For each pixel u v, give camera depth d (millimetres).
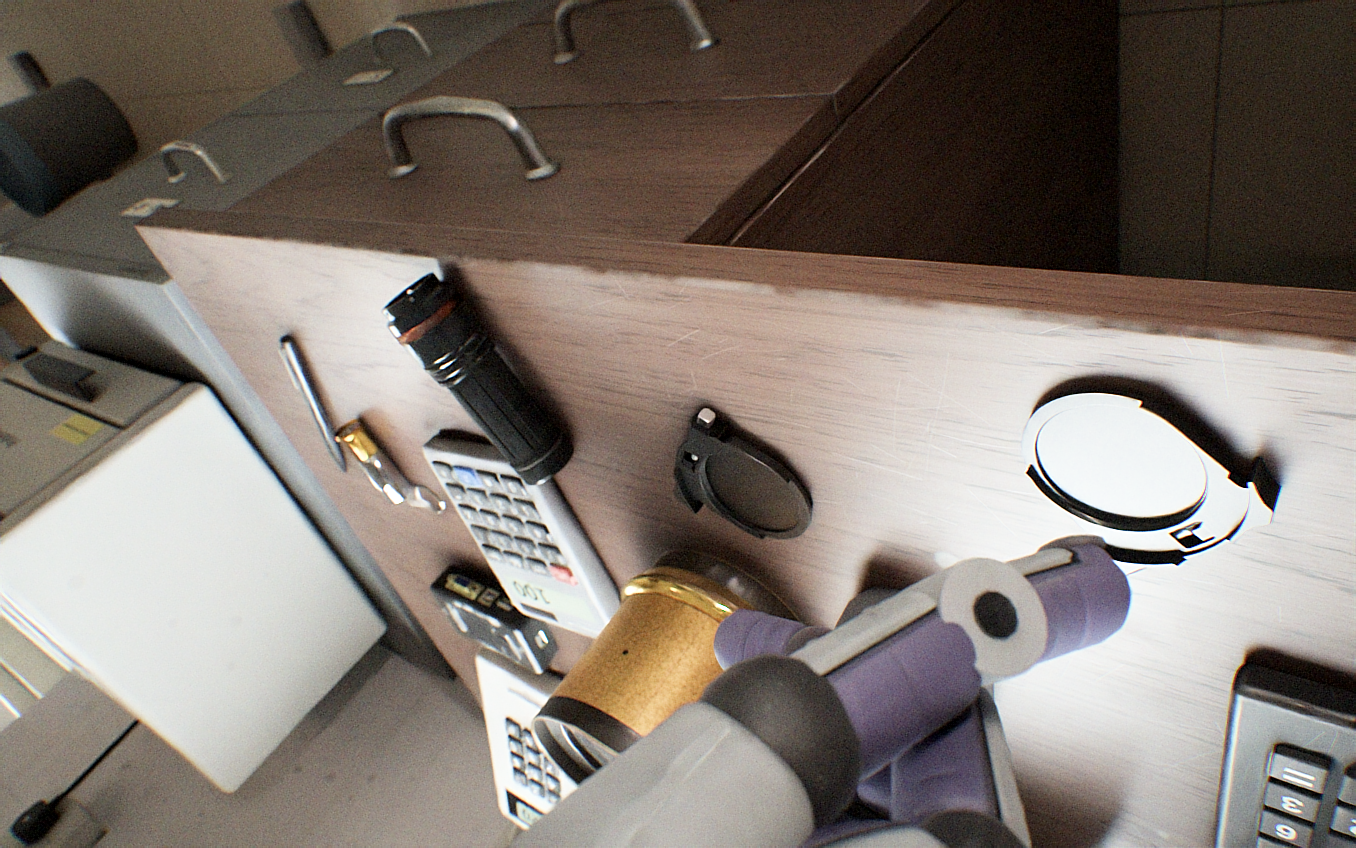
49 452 879
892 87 535
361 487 704
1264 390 239
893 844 114
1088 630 148
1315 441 240
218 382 901
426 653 1145
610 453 453
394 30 1194
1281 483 254
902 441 329
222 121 1253
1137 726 360
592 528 521
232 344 657
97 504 838
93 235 1000
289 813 1102
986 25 626
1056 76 756
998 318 271
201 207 961
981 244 688
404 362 518
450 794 1056
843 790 122
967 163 641
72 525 825
